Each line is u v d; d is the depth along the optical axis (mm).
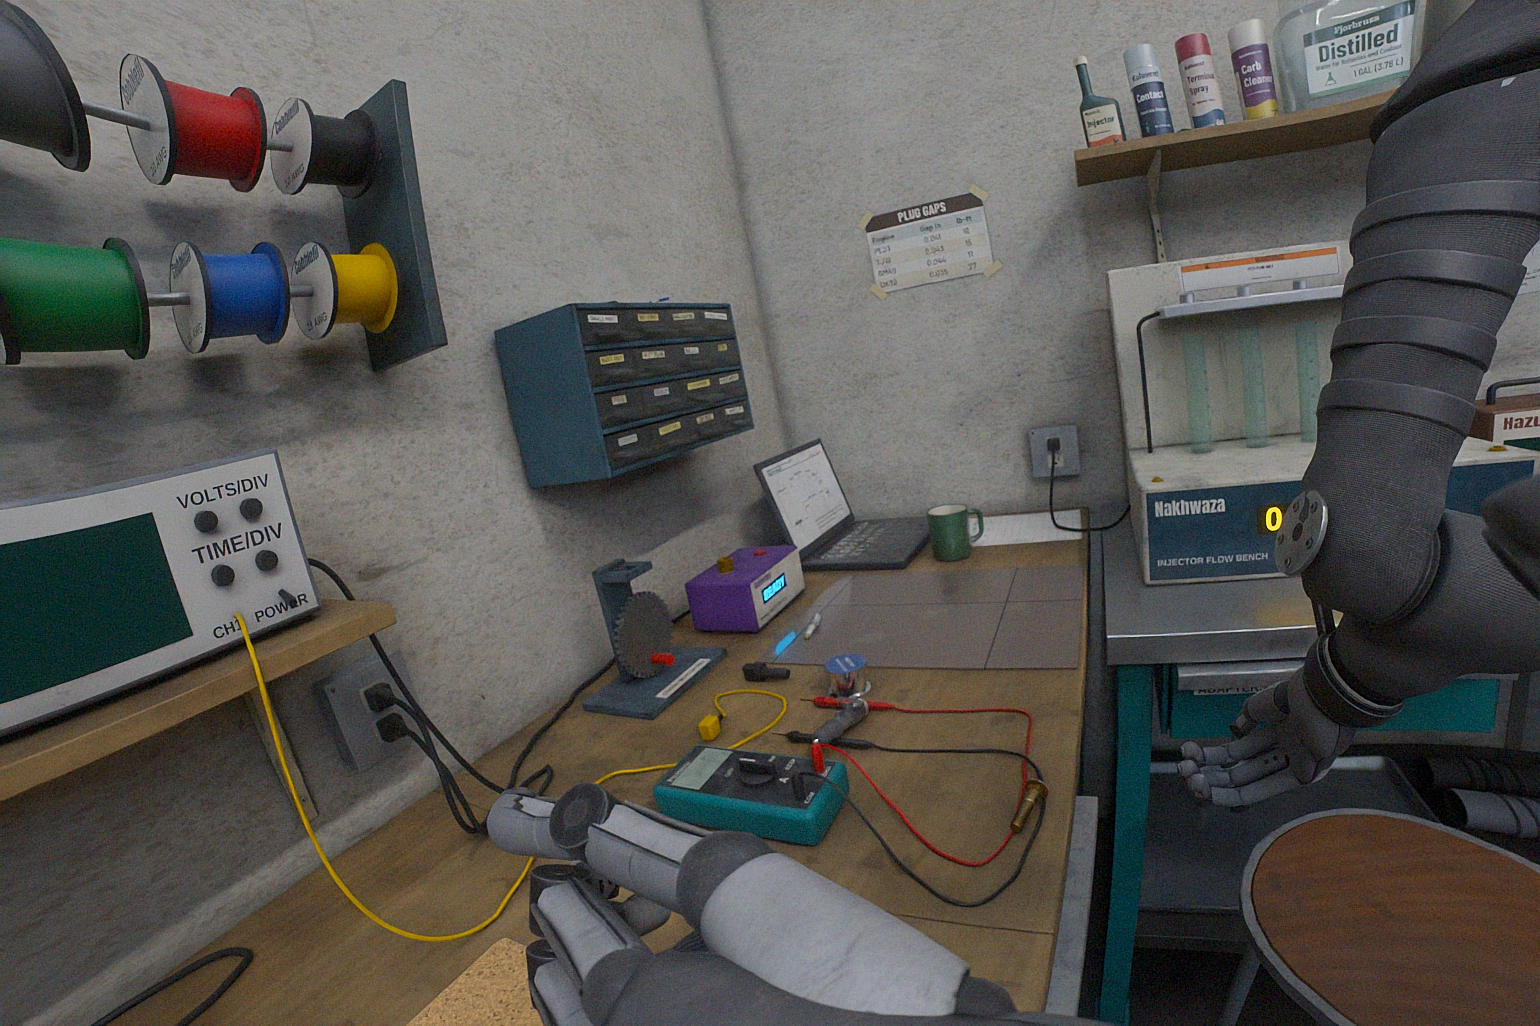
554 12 1014
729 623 1084
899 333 1517
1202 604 828
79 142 381
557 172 1026
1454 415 232
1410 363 242
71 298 365
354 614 499
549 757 783
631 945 108
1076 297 1322
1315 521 270
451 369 834
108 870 435
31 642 319
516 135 943
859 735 718
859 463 1649
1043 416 1421
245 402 584
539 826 139
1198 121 988
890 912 456
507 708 871
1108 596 932
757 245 1613
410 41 756
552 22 1010
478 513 861
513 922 496
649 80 1271
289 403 630
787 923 94
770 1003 83
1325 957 492
